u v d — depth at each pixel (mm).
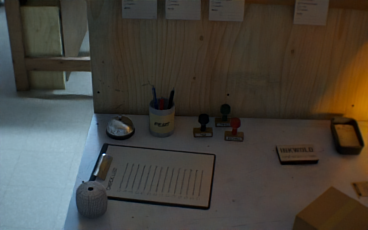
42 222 2536
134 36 1530
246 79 1573
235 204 1317
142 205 1325
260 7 1446
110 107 1668
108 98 1650
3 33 4394
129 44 1545
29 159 2956
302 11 1416
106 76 1609
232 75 1570
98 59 1580
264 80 1569
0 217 2563
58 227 2507
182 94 1620
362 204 1178
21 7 3290
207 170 1427
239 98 1610
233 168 1438
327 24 1452
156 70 1583
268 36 1491
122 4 1455
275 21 1464
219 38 1509
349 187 1349
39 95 3534
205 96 1617
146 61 1570
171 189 1367
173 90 1528
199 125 1614
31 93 3558
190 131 1589
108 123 1571
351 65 1513
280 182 1381
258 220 1265
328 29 1459
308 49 1500
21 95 3539
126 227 1261
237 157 1478
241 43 1511
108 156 1474
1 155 2989
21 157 2972
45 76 3549
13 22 3307
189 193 1352
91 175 1423
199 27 1497
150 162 1463
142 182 1393
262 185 1374
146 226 1262
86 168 1453
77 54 3894
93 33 1535
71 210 1313
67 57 3444
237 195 1345
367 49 1479
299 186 1364
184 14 1455
